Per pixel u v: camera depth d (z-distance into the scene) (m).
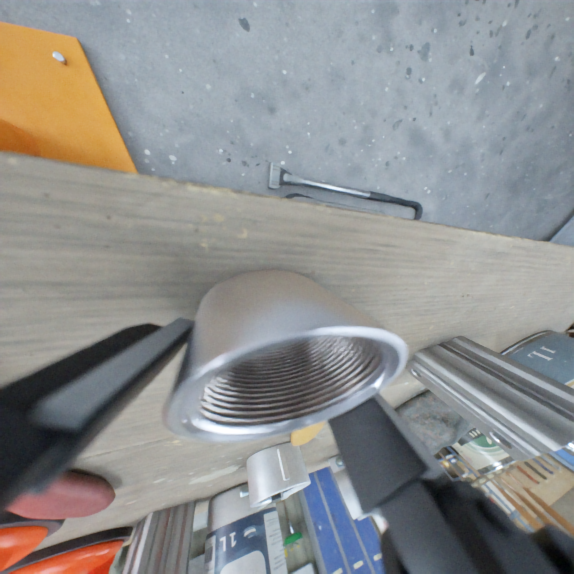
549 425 0.097
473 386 0.119
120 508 0.177
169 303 0.066
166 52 0.467
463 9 0.570
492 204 1.075
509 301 0.147
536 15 0.628
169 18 0.440
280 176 0.673
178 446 0.135
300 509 3.071
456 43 0.613
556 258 0.127
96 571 0.199
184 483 0.186
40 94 0.445
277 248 0.065
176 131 0.551
